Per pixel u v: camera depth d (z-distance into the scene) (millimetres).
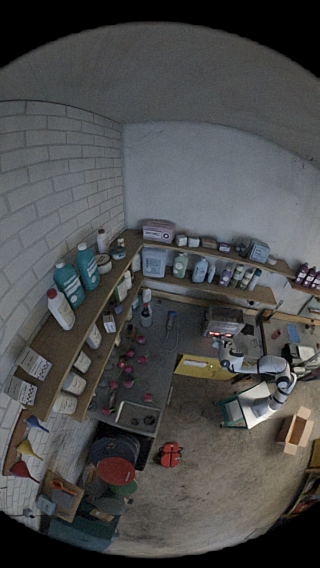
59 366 441
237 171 713
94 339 781
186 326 1448
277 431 998
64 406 474
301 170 480
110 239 1064
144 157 806
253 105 179
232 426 1041
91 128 442
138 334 1381
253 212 872
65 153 405
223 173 757
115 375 1091
